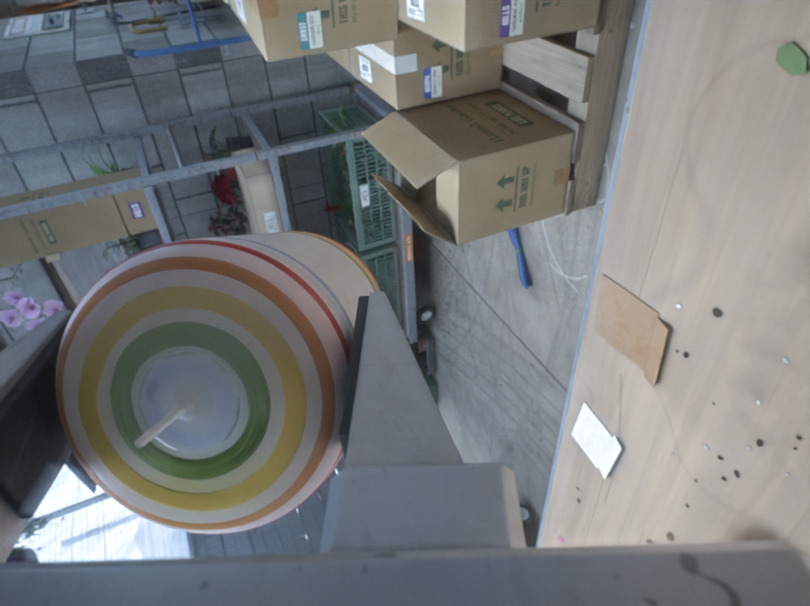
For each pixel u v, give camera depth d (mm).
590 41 1433
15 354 92
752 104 249
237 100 2808
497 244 2417
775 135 244
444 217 1638
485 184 1526
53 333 97
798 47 225
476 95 1795
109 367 86
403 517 57
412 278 3059
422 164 1498
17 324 2473
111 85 2543
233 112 2696
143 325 85
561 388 2286
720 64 257
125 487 89
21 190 2630
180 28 2793
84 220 2228
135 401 87
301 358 85
